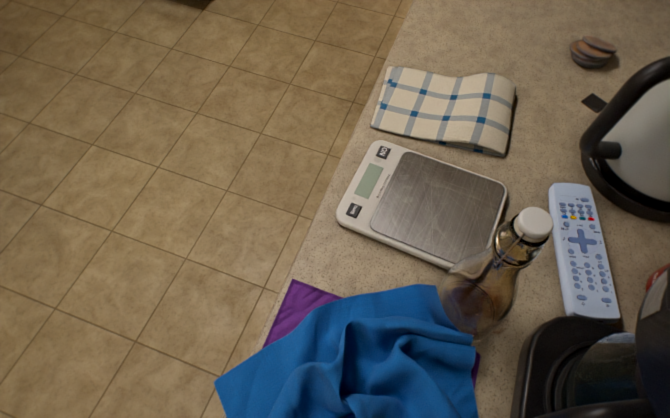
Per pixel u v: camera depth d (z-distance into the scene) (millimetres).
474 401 491
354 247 587
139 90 1978
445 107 695
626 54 767
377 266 573
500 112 673
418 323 490
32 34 2156
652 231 598
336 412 482
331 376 451
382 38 2150
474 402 491
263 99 1954
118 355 1408
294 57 2086
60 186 1725
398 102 707
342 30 2180
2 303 1494
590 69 750
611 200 616
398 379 484
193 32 2171
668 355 267
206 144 1828
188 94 1968
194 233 1622
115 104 1936
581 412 332
